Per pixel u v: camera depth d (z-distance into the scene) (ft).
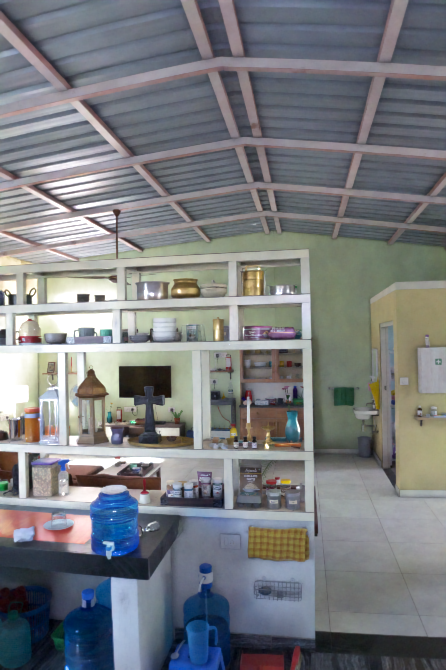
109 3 8.080
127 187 17.349
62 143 13.269
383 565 12.376
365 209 19.947
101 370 27.711
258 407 24.643
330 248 25.530
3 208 18.057
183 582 9.352
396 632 9.380
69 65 9.737
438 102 10.760
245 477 9.713
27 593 9.956
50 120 11.913
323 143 13.272
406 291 18.030
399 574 11.840
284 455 8.920
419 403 17.869
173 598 9.382
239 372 26.279
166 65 10.130
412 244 24.779
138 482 11.275
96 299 10.355
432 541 13.745
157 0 8.134
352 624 9.744
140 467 17.652
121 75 10.319
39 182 14.887
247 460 9.949
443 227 20.183
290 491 9.090
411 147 13.369
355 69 9.211
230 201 20.306
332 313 25.451
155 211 20.611
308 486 8.830
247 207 21.485
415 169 14.829
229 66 9.667
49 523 8.733
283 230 25.902
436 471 17.707
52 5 7.947
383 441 22.046
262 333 9.409
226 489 9.102
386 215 20.414
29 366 27.508
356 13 8.093
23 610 8.897
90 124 12.371
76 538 8.126
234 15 8.367
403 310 18.037
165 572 8.976
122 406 27.443
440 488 17.668
